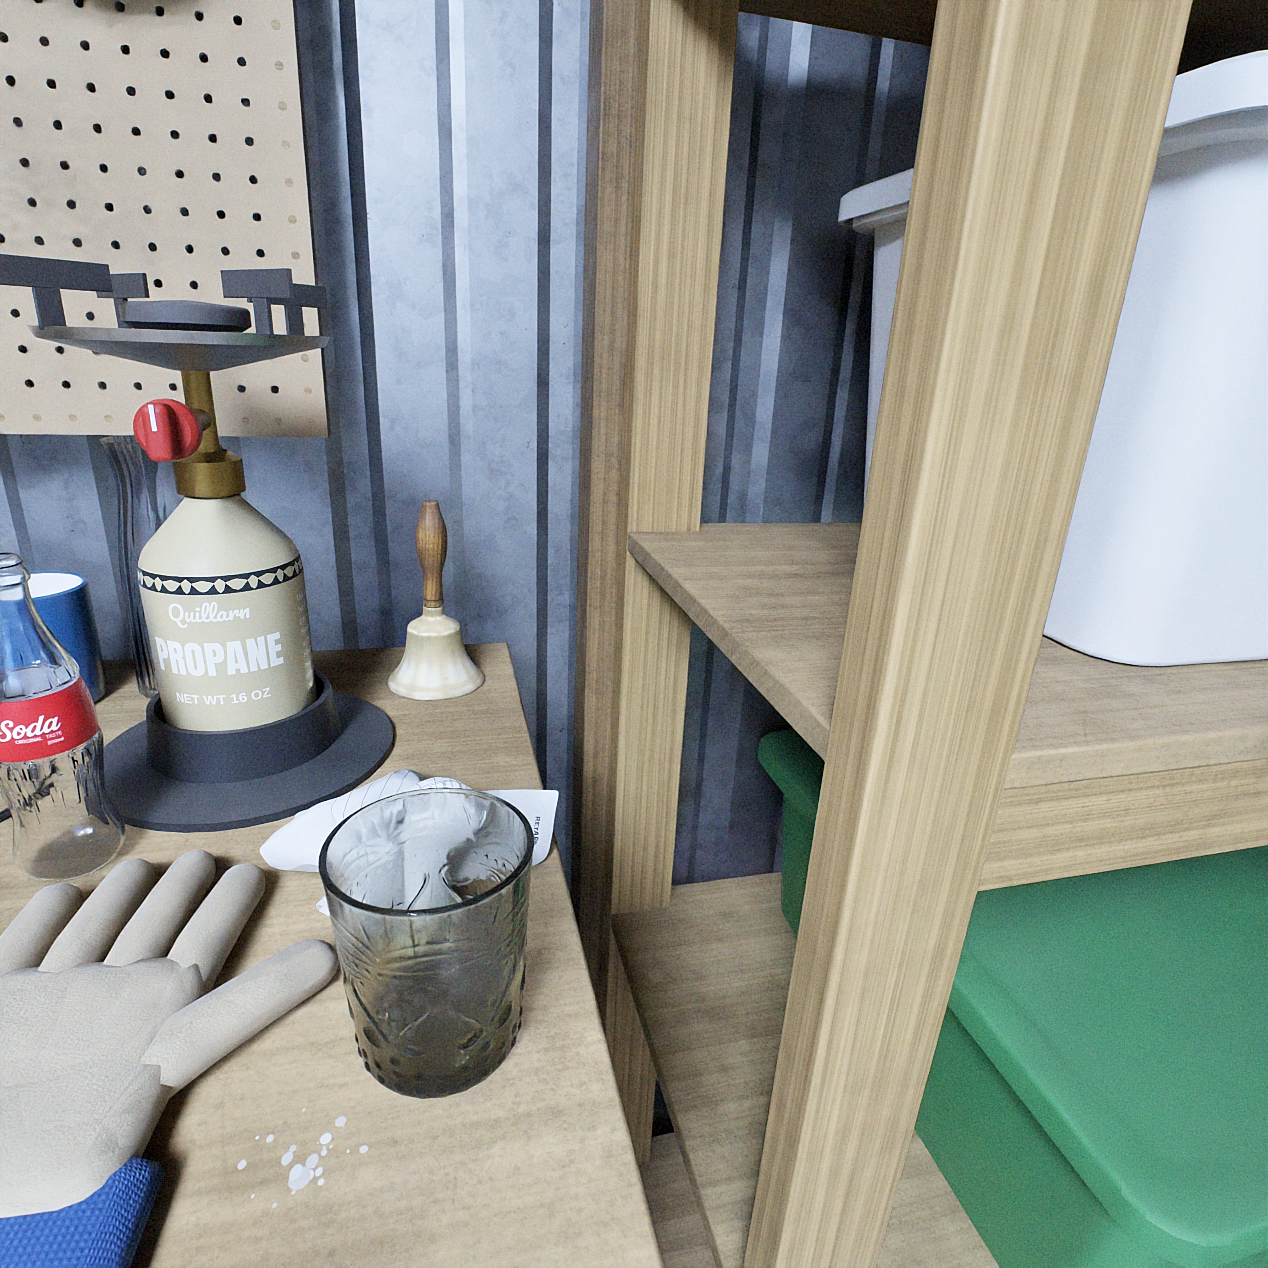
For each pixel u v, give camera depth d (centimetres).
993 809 34.5
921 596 29.3
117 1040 28.6
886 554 30.0
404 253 68.2
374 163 65.2
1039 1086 44.8
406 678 63.8
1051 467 28.7
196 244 57.0
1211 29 58.8
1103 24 23.3
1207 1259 37.0
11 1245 22.2
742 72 69.5
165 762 48.0
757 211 75.4
